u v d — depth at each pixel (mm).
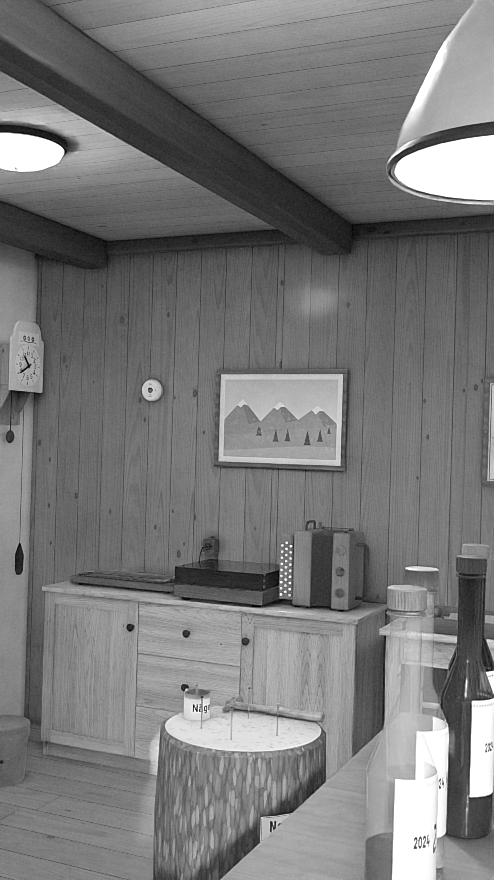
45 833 3663
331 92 2770
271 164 3498
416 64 2550
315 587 4140
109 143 3307
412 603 744
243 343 4632
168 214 4313
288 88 2749
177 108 2850
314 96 2806
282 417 4535
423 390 4272
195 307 4741
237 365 4643
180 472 4761
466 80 799
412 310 4298
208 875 2366
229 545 4646
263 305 4593
